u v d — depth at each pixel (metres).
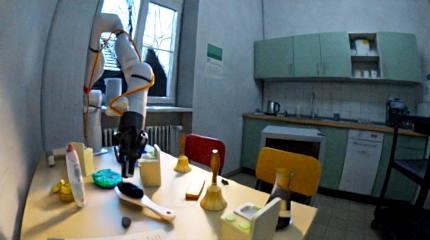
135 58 0.561
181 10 2.003
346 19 1.871
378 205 0.951
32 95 0.600
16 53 0.299
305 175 0.757
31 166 0.501
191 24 1.895
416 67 1.033
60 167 0.555
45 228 0.220
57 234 0.223
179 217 0.400
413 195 0.924
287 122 2.120
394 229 0.639
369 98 1.765
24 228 0.179
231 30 2.253
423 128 0.578
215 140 1.140
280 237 0.320
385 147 1.259
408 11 1.067
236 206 0.466
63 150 0.701
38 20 0.464
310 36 2.041
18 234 0.178
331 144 1.726
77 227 0.272
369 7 1.555
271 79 2.685
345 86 2.011
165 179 0.626
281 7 2.606
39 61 0.686
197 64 1.881
